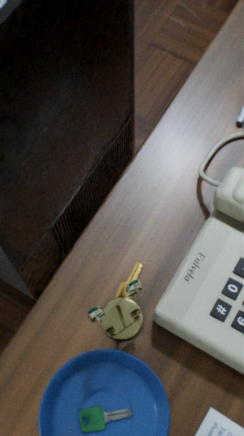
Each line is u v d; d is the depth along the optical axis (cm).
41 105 88.4
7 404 54.3
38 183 102.9
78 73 94.5
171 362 55.8
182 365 55.7
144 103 163.1
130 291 51.0
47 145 98.0
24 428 53.4
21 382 55.1
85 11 85.7
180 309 53.8
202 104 67.6
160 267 59.7
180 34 173.0
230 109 67.4
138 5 177.5
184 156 64.9
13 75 76.6
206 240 56.5
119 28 100.3
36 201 106.4
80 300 58.3
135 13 176.2
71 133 104.9
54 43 82.2
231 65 69.9
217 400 54.4
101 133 119.6
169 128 66.4
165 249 60.4
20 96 81.1
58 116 96.1
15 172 92.1
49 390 52.1
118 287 58.8
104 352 53.3
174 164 64.5
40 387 54.9
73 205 129.3
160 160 64.7
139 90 164.9
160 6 177.3
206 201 62.6
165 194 63.0
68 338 56.8
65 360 55.9
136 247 60.5
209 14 176.0
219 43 71.2
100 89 106.7
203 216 61.9
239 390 54.7
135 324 56.8
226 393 54.6
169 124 66.6
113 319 57.1
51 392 52.4
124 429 52.7
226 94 68.2
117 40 102.2
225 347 52.4
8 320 138.5
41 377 55.3
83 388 53.9
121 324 56.9
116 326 56.8
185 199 62.7
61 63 87.3
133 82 121.3
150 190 63.2
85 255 60.2
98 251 60.4
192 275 55.1
